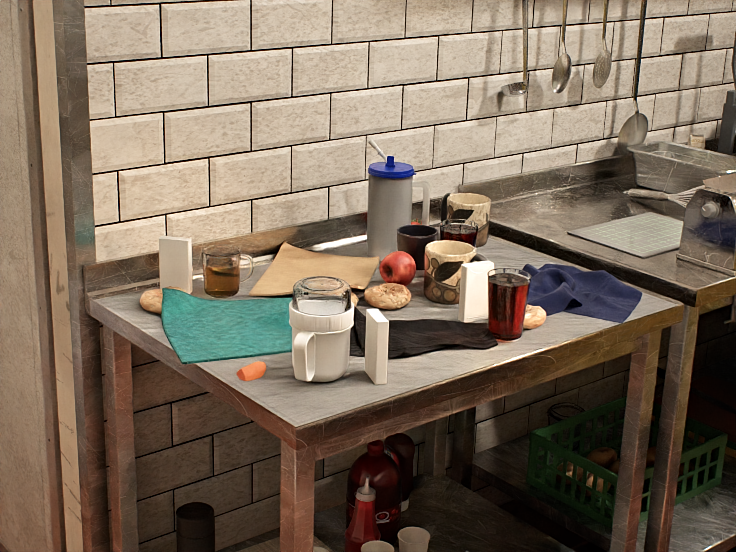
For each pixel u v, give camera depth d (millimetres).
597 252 2567
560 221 2787
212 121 2364
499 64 2833
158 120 2286
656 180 3068
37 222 2359
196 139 2352
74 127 2177
